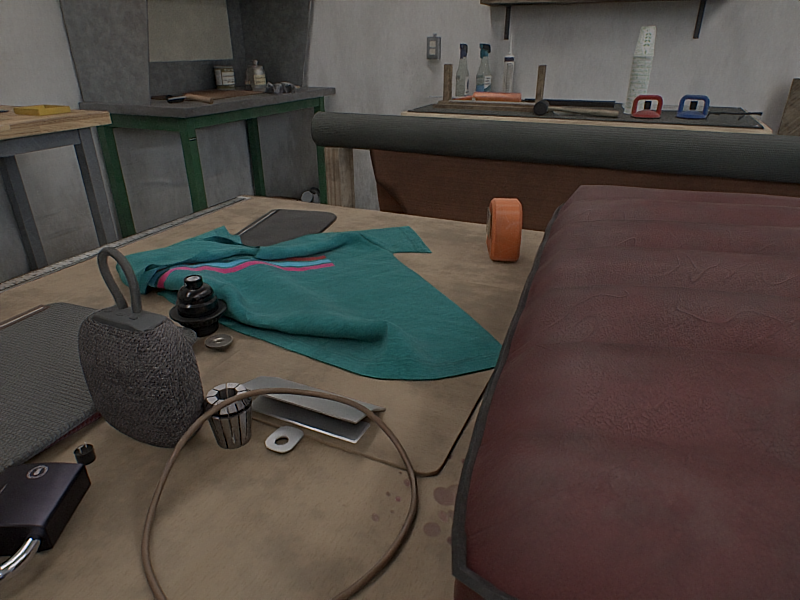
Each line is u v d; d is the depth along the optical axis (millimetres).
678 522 180
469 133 1103
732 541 174
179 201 3182
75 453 370
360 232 822
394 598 282
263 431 404
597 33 2667
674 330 294
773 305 299
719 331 288
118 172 2675
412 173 1211
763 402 225
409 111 2443
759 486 188
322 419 409
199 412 378
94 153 2011
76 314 547
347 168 1294
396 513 333
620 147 997
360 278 653
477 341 514
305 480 359
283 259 704
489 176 1148
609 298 325
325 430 397
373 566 294
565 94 2834
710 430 222
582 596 181
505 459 215
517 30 2807
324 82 3366
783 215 471
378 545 312
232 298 546
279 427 406
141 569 298
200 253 638
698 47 2524
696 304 306
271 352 502
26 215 2303
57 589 288
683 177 999
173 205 3146
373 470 367
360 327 495
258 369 475
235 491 350
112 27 2275
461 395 439
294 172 3723
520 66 2870
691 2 2469
